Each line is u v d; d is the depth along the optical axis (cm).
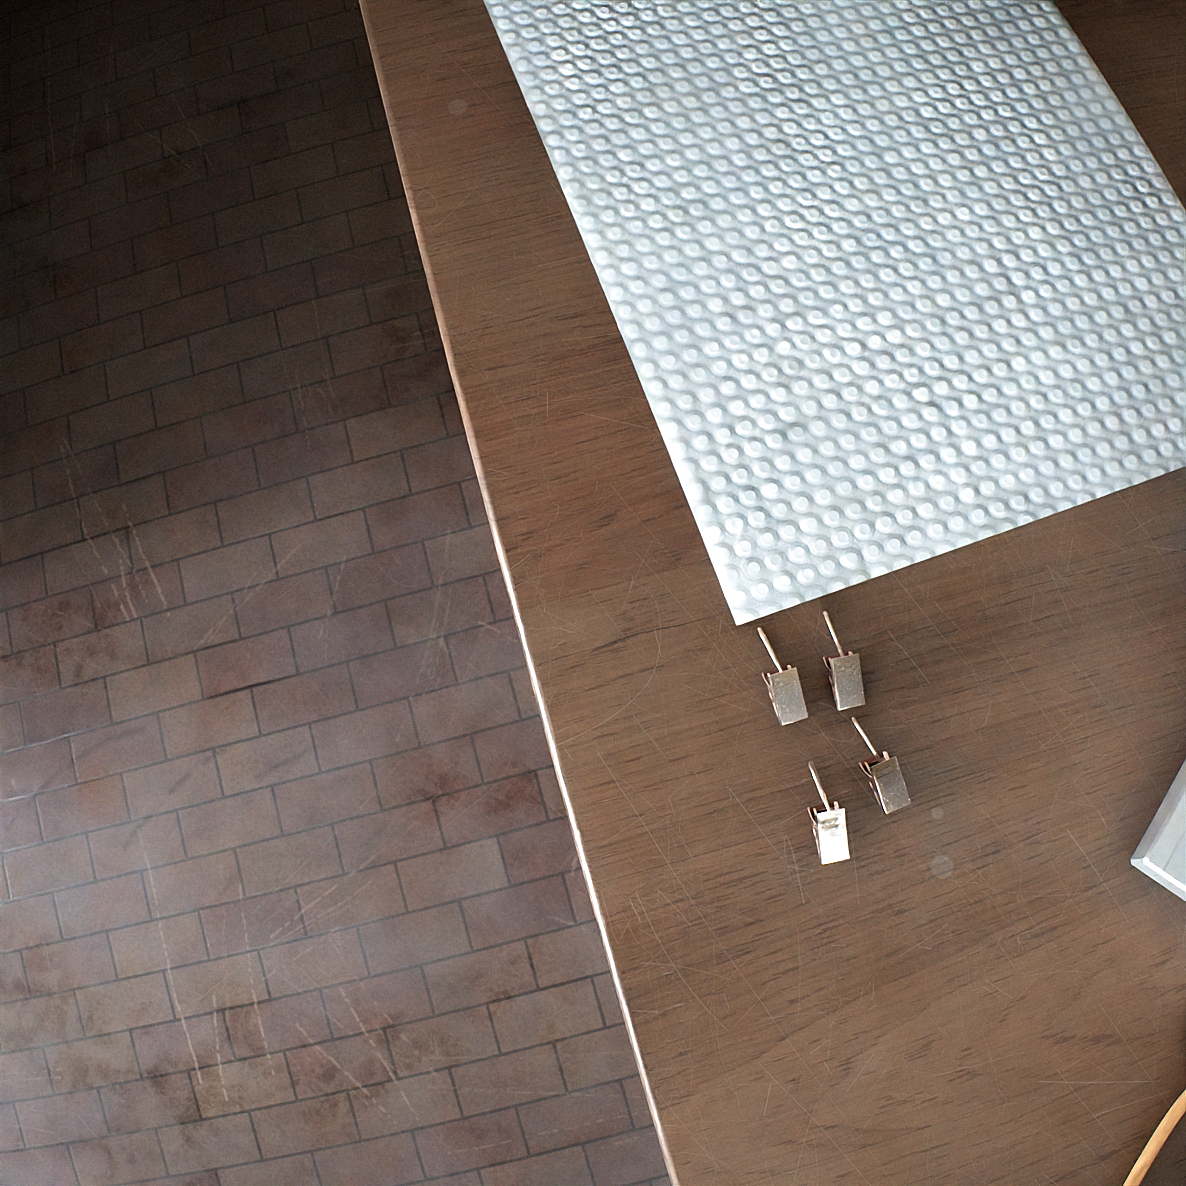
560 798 123.5
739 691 49.5
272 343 136.7
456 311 54.0
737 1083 45.6
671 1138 45.1
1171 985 46.1
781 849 47.9
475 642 127.7
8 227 142.0
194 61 147.8
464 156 56.1
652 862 47.8
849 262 54.4
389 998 118.6
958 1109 45.1
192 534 131.1
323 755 124.9
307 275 138.9
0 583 130.0
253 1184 113.7
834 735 49.0
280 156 143.3
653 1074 45.8
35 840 122.7
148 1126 115.1
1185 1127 44.6
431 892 121.3
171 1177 113.8
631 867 47.8
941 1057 45.7
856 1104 45.3
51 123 146.1
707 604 50.4
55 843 122.7
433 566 129.8
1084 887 47.2
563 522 51.4
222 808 123.5
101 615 128.9
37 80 148.2
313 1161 114.4
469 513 131.2
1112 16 58.3
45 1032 117.5
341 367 135.8
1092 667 49.5
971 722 49.0
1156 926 46.8
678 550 51.0
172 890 121.4
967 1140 44.8
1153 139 56.2
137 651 127.9
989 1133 44.8
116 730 125.7
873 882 47.5
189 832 122.9
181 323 137.7
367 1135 115.1
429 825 123.0
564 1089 116.2
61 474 133.2
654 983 46.7
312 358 136.1
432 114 56.7
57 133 145.6
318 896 121.2
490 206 55.3
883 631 50.0
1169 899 47.0
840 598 50.4
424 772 124.3
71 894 121.3
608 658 49.9
